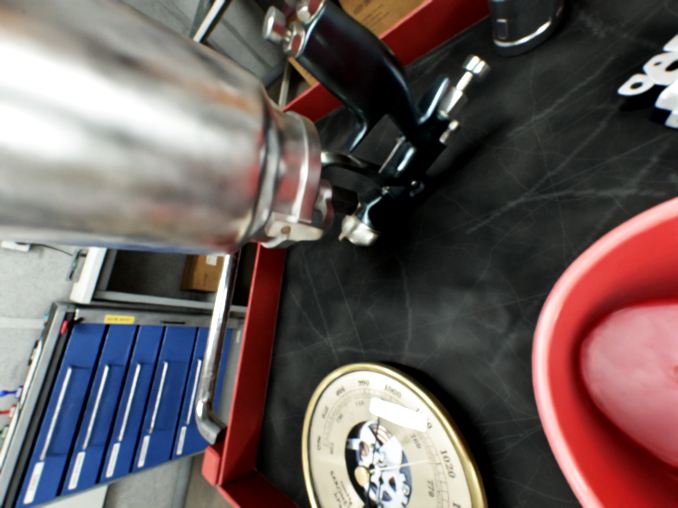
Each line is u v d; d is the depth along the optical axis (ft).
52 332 3.018
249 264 6.282
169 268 5.827
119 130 0.238
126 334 3.569
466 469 0.410
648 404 0.350
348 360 0.714
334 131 1.008
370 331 0.690
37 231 0.267
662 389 0.345
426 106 0.481
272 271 0.970
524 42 0.575
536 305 0.474
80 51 0.216
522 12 0.525
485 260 0.548
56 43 0.208
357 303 0.740
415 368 0.590
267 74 7.777
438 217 0.641
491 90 0.629
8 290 4.006
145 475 5.196
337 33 0.331
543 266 0.481
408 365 0.602
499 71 0.627
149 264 5.525
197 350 4.301
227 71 0.308
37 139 0.213
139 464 3.574
